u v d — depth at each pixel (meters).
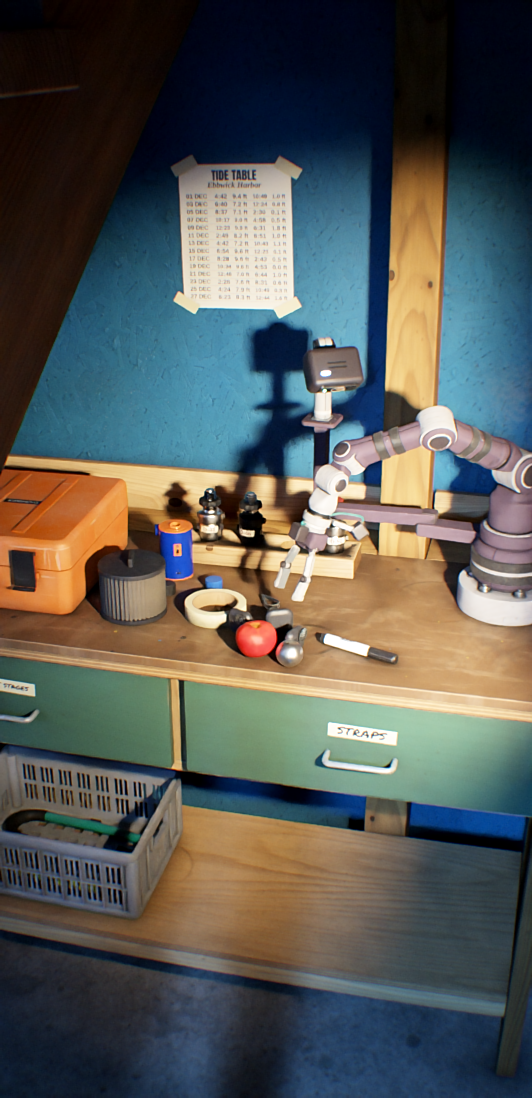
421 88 1.886
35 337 0.752
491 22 1.940
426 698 1.795
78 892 2.275
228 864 2.425
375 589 2.112
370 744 1.887
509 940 2.198
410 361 2.085
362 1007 2.328
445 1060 2.191
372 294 2.195
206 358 2.330
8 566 2.002
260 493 2.396
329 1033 2.264
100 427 2.450
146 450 2.446
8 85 0.615
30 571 1.980
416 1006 2.327
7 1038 2.247
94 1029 2.274
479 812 2.605
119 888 2.231
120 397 2.411
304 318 2.247
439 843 2.480
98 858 2.210
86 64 0.777
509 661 1.869
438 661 1.872
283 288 2.231
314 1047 2.230
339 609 2.041
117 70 0.832
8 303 0.709
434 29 1.841
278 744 1.932
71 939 2.274
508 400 2.212
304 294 2.227
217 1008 2.330
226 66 2.084
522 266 2.102
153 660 1.891
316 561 2.152
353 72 2.034
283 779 1.958
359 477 2.352
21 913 2.281
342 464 1.870
